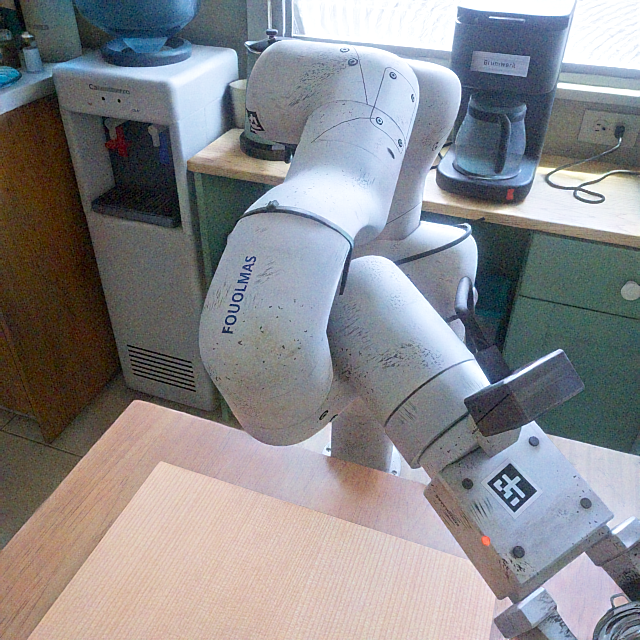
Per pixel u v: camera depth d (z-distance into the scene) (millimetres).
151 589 603
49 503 684
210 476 717
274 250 360
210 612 585
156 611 585
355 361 394
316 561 629
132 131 1488
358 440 874
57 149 1516
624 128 1301
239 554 634
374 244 714
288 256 357
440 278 700
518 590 330
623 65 1349
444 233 710
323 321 348
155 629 571
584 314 1200
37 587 606
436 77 589
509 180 1171
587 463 983
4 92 1325
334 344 407
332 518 670
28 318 1549
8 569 621
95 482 708
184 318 1626
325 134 460
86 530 658
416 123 598
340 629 573
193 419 789
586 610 593
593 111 1313
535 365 305
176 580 610
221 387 354
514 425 302
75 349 1749
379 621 580
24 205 1455
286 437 412
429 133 611
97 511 677
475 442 353
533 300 1222
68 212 1601
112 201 1565
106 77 1300
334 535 653
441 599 598
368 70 484
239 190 1549
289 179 452
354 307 396
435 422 357
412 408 366
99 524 664
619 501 925
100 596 596
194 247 1492
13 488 1615
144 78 1276
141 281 1605
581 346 1251
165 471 718
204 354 348
